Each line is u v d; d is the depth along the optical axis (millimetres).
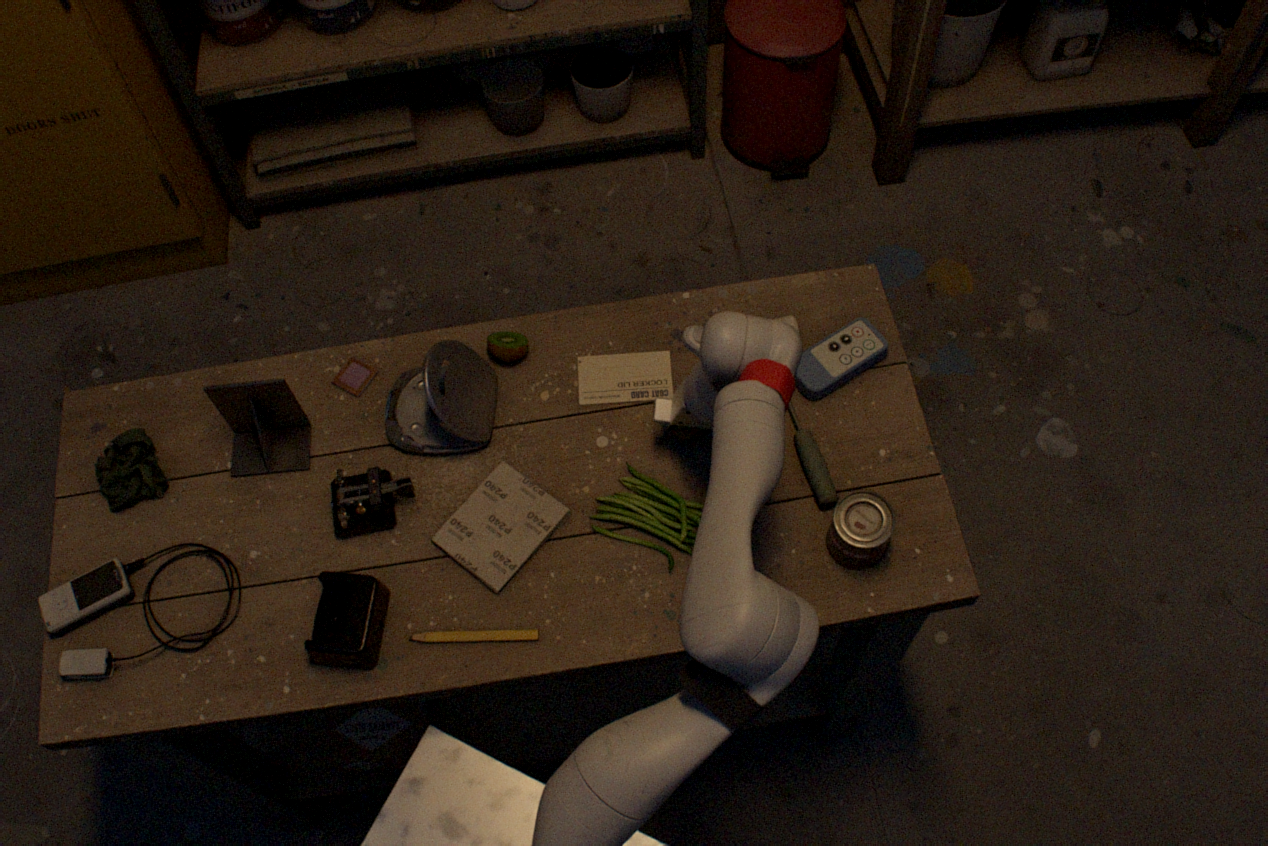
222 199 2803
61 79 2116
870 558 1371
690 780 2142
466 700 2008
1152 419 2503
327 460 1490
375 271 2752
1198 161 2884
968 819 2088
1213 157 2891
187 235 2597
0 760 2168
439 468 1481
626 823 973
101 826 2103
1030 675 2223
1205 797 2085
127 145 2310
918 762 2146
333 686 1339
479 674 1345
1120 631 2261
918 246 2754
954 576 1391
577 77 2773
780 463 1055
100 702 1330
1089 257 2730
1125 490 2418
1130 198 2822
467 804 1382
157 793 2138
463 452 1492
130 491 1454
